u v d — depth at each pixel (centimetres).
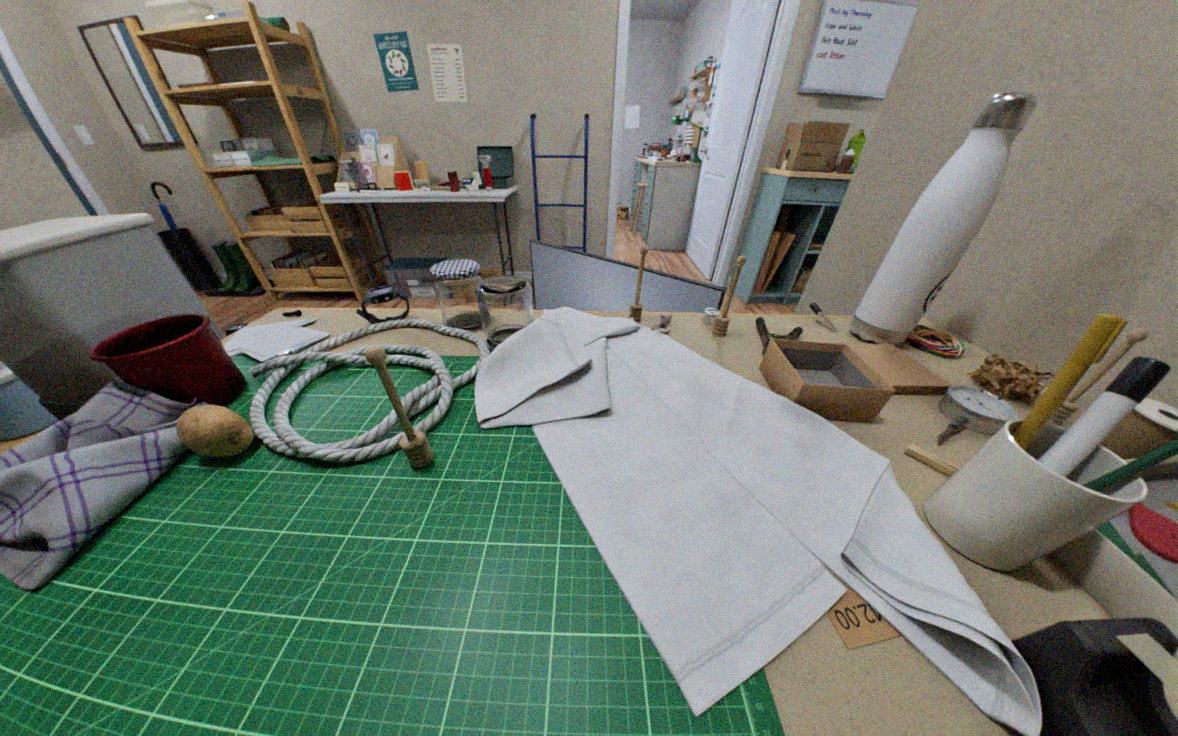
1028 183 37.7
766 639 16.7
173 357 26.9
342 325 46.7
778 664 16.1
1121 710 11.9
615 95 197.4
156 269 45.1
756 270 228.7
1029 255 37.9
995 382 34.3
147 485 23.0
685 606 18.0
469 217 243.9
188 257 243.5
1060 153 34.4
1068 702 11.9
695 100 334.1
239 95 186.1
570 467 26.0
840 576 19.5
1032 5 35.6
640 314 47.6
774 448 28.0
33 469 18.8
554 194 233.7
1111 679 12.8
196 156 181.6
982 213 32.2
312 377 34.8
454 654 16.2
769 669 16.0
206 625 16.6
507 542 21.2
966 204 32.2
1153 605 15.0
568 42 183.6
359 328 43.6
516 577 19.4
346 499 23.5
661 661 16.1
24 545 18.8
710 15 318.6
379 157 204.6
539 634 17.1
